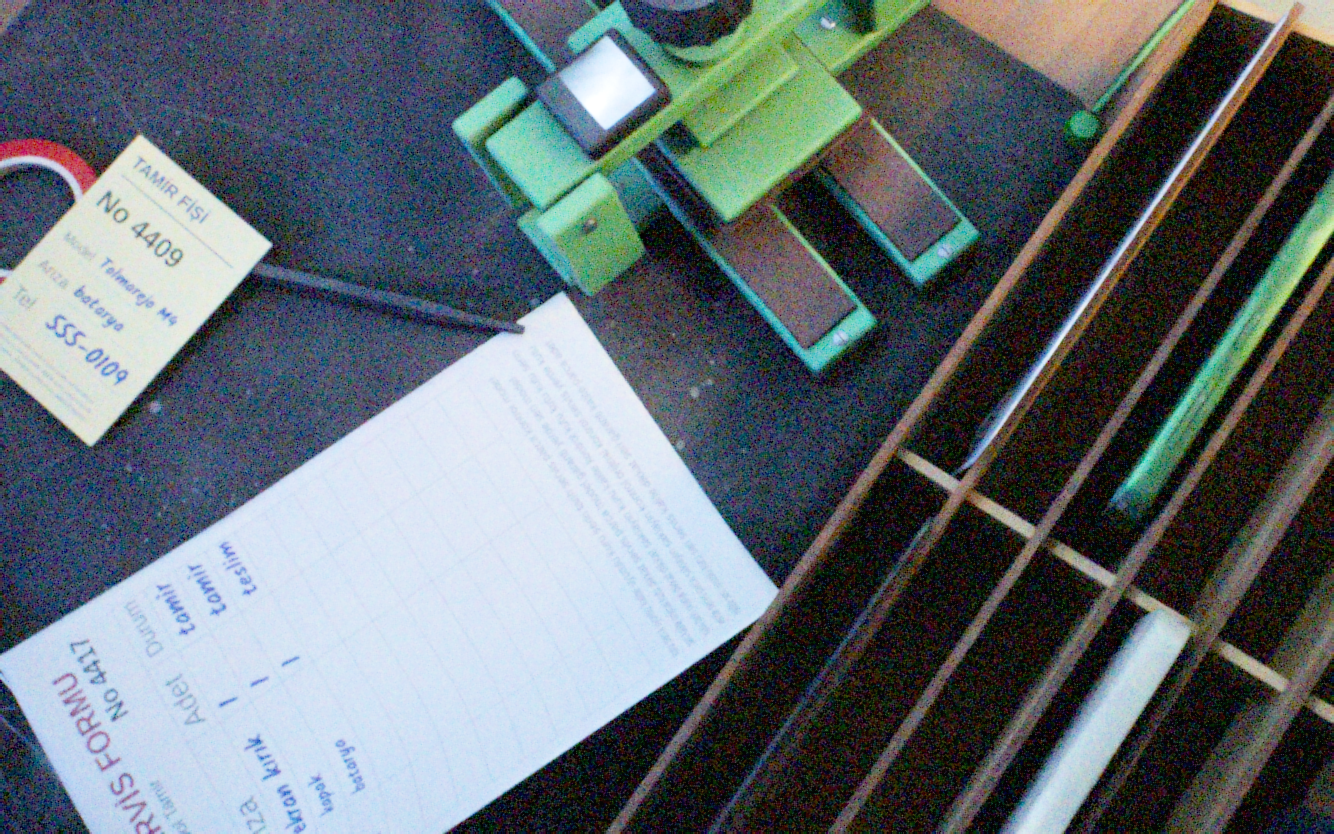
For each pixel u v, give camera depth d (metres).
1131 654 0.356
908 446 0.447
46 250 0.491
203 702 0.459
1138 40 0.517
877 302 0.493
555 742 0.423
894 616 0.451
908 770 0.432
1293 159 0.414
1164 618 0.359
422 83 0.511
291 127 0.508
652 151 0.472
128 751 0.453
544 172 0.430
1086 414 0.464
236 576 0.472
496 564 0.473
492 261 0.497
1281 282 0.393
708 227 0.482
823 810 0.438
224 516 0.478
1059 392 0.466
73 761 0.451
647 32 0.408
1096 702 0.360
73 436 0.484
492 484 0.479
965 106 0.509
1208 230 0.478
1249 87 0.432
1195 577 0.435
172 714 0.457
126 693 0.459
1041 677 0.410
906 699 0.445
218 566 0.473
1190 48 0.473
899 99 0.509
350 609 0.469
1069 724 0.384
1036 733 0.425
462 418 0.485
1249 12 0.450
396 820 0.426
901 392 0.487
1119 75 0.514
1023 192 0.502
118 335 0.486
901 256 0.482
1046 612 0.442
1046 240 0.439
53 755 0.451
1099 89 0.513
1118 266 0.417
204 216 0.492
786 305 0.477
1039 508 0.458
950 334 0.491
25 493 0.480
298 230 0.499
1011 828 0.358
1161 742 0.416
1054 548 0.399
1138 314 0.472
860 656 0.434
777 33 0.445
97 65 0.513
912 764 0.432
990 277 0.495
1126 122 0.437
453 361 0.489
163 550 0.476
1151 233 0.443
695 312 0.493
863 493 0.416
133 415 0.485
